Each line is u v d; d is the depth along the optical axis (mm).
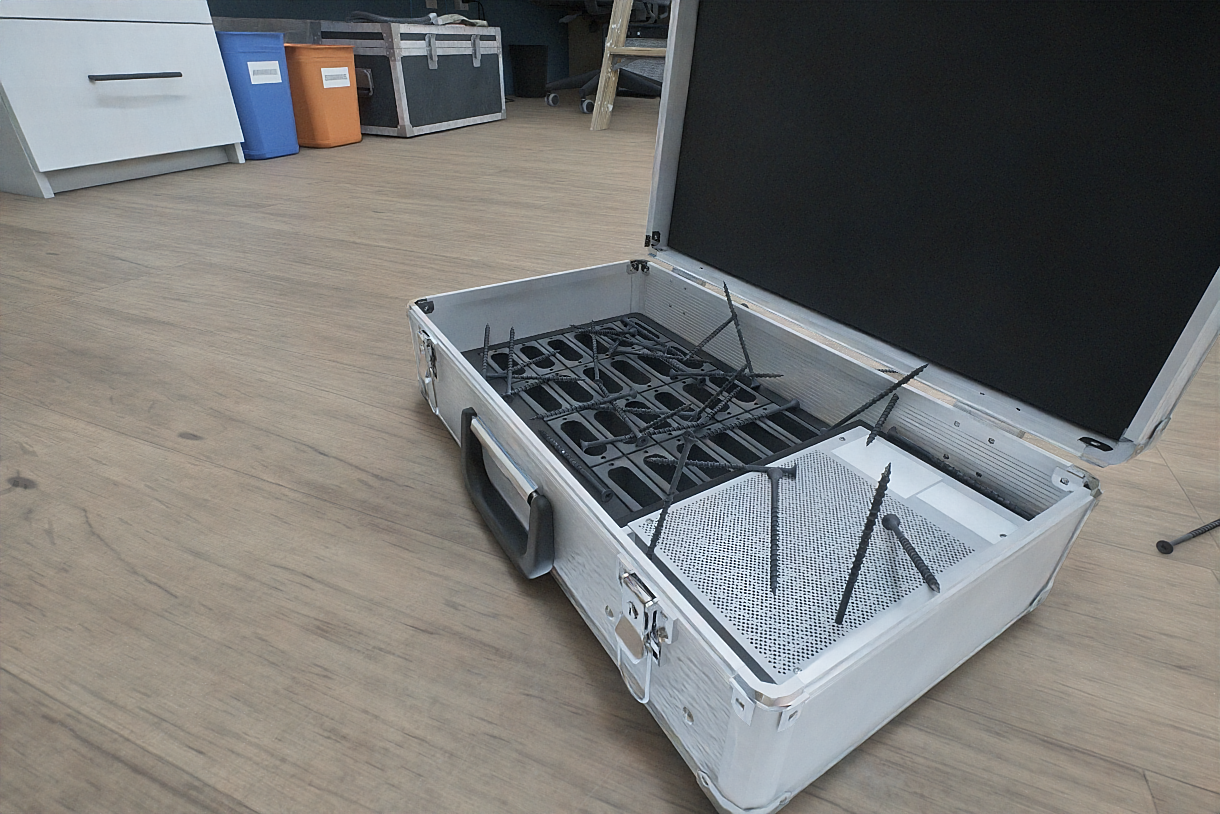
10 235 1033
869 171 453
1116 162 331
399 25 1916
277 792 286
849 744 293
